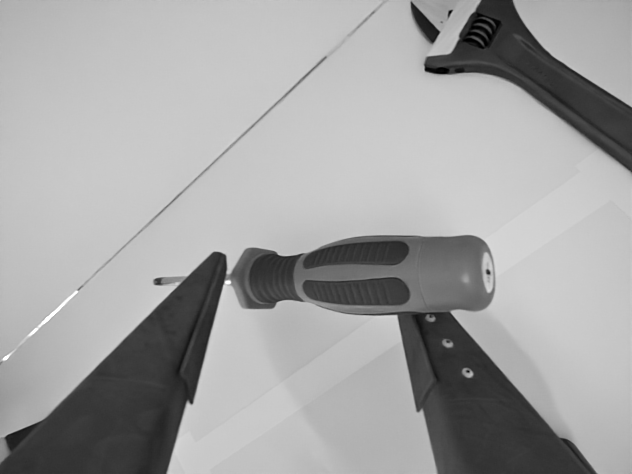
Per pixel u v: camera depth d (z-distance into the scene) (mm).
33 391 273
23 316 251
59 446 67
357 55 205
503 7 171
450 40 177
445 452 80
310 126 212
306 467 198
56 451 66
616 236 159
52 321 271
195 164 223
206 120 197
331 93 209
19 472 63
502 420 79
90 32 125
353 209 200
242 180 225
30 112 136
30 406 273
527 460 72
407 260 89
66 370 263
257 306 135
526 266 170
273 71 196
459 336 100
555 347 163
